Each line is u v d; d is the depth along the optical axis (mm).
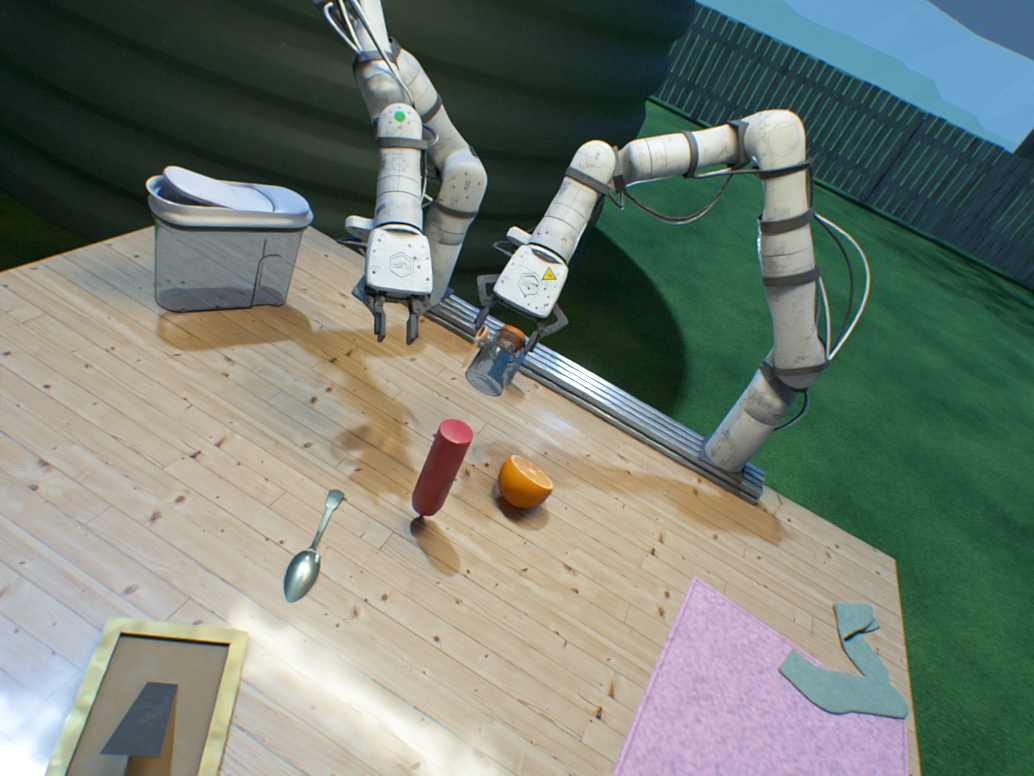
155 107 2240
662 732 971
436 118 1345
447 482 1032
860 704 1139
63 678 760
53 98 2353
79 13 2125
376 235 1035
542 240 1118
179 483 1007
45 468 948
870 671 1211
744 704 1060
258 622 888
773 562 1356
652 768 924
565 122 2707
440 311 1564
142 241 1425
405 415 1301
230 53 2129
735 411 1420
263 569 949
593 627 1075
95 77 2222
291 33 2132
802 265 1215
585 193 1127
